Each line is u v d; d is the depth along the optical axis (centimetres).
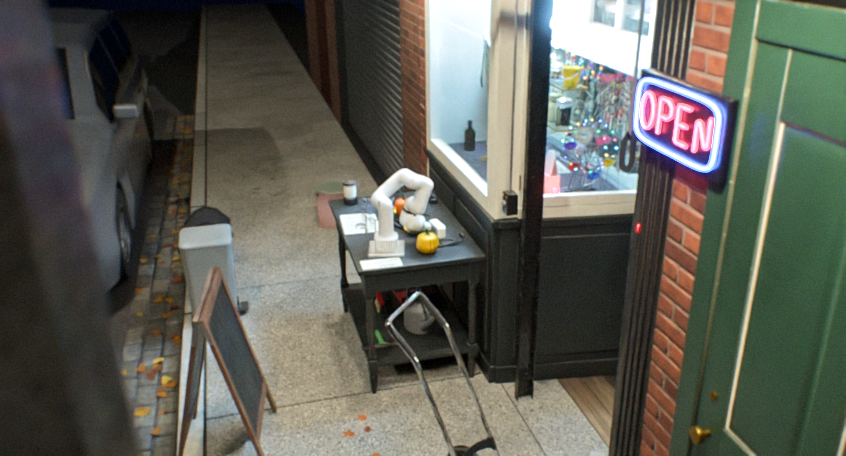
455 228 440.1
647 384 270.1
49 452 54.9
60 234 52.6
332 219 641.8
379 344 434.0
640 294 267.1
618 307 423.7
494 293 412.7
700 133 212.5
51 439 54.7
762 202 198.8
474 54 494.6
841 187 172.4
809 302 186.7
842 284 175.1
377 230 437.7
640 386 273.2
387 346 432.9
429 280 406.1
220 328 350.8
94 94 585.1
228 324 365.8
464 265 408.5
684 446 248.1
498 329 421.2
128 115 593.2
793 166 186.5
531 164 367.3
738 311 214.0
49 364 52.9
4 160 47.2
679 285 243.2
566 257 406.7
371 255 402.5
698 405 240.1
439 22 474.9
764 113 194.0
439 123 501.2
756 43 194.2
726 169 208.4
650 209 253.8
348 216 458.0
